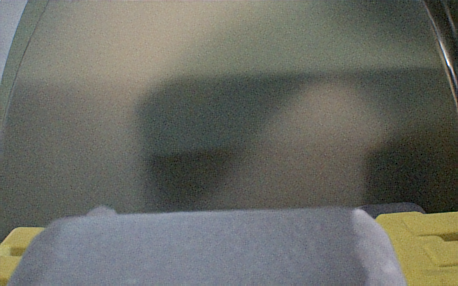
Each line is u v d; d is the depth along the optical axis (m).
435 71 0.146
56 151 0.170
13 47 0.178
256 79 0.154
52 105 0.166
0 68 0.222
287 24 0.149
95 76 0.162
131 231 0.053
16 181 0.176
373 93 0.150
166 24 0.154
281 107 0.155
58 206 0.176
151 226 0.053
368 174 0.156
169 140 0.163
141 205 0.171
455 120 0.148
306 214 0.054
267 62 0.152
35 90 0.166
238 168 0.162
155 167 0.166
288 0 0.147
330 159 0.157
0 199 0.178
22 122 0.169
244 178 0.163
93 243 0.051
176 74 0.157
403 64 0.147
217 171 0.163
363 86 0.150
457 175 0.152
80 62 0.161
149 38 0.156
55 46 0.161
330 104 0.153
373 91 0.150
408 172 0.154
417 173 0.154
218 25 0.152
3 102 0.184
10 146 0.172
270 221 0.053
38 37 0.161
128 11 0.155
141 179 0.168
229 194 0.165
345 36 0.147
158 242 0.051
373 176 0.156
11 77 0.181
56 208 0.176
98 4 0.155
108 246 0.051
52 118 0.167
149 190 0.169
